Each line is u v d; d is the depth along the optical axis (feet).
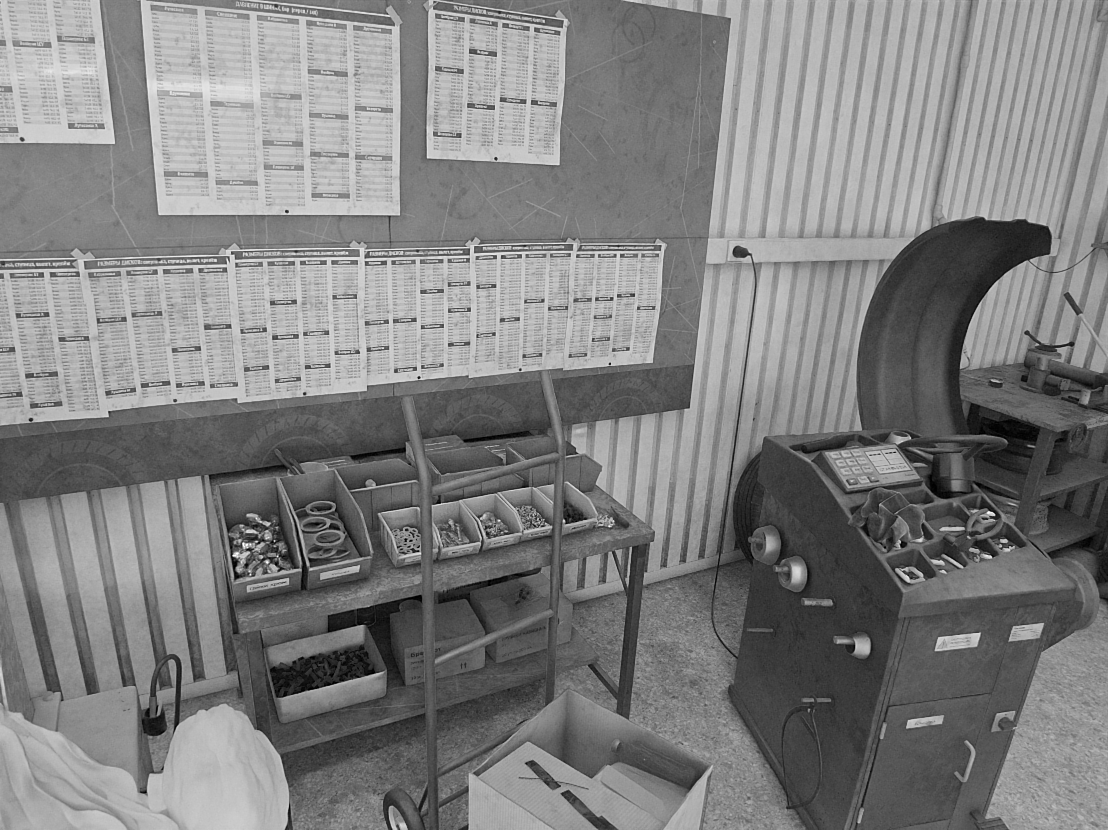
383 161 6.799
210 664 7.845
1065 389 10.855
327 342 7.095
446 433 7.989
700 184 8.470
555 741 5.927
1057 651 9.294
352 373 7.288
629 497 9.860
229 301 6.574
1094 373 11.469
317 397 7.229
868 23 9.207
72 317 6.043
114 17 5.554
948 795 6.193
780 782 7.178
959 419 8.576
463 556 5.997
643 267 8.447
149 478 6.741
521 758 5.242
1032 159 11.457
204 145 6.099
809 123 9.229
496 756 5.242
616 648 9.054
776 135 9.081
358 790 6.859
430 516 5.092
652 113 7.913
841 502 6.071
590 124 7.632
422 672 7.123
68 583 6.981
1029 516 10.298
